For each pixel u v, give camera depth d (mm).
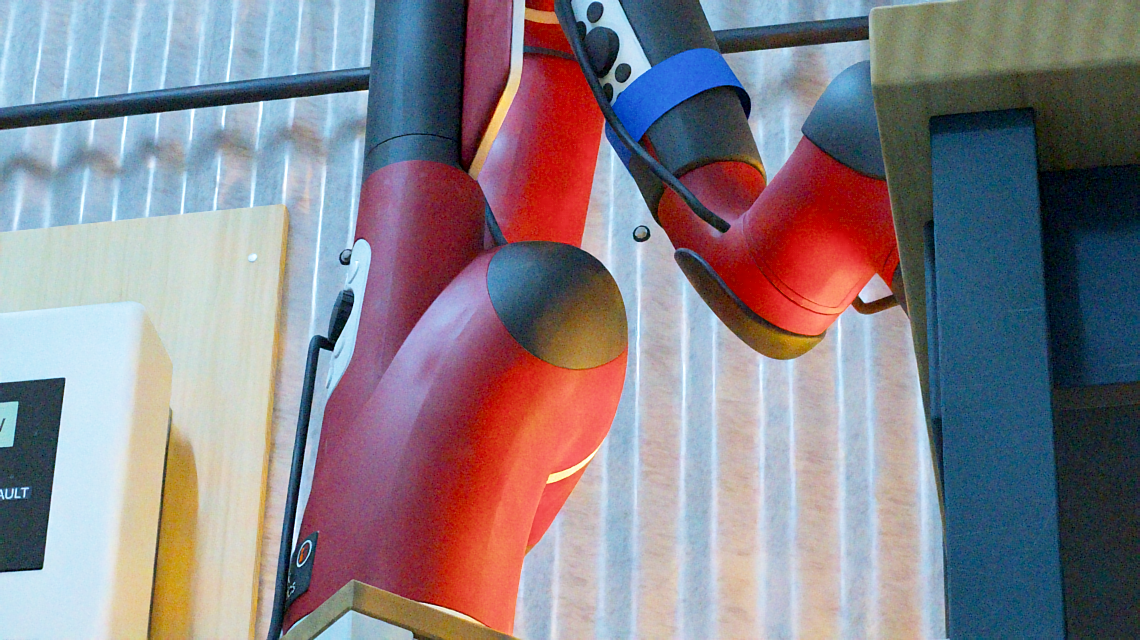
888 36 1119
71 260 3107
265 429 2957
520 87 2197
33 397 2823
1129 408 1123
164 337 3035
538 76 2205
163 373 2903
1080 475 1164
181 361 3016
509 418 1776
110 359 2830
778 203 1862
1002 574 1023
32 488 2772
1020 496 1036
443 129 1905
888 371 2880
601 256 3023
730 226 1908
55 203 3196
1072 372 1103
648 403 2911
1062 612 1012
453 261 1859
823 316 1885
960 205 1100
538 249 1864
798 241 1853
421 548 1723
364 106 3156
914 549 2793
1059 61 1099
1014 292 1077
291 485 1793
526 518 1786
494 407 1772
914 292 1218
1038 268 1080
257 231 3078
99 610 2697
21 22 3331
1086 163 1144
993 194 1100
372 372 1805
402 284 1838
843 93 1829
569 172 2163
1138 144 1133
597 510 2880
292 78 3124
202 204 3140
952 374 1066
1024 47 1105
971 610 1019
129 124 3229
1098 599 1244
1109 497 1177
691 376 2931
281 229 3073
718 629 2774
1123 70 1097
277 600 1744
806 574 2786
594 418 1880
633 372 2931
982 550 1029
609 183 3066
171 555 2906
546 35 2226
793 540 2805
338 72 3117
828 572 2796
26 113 3175
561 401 1813
